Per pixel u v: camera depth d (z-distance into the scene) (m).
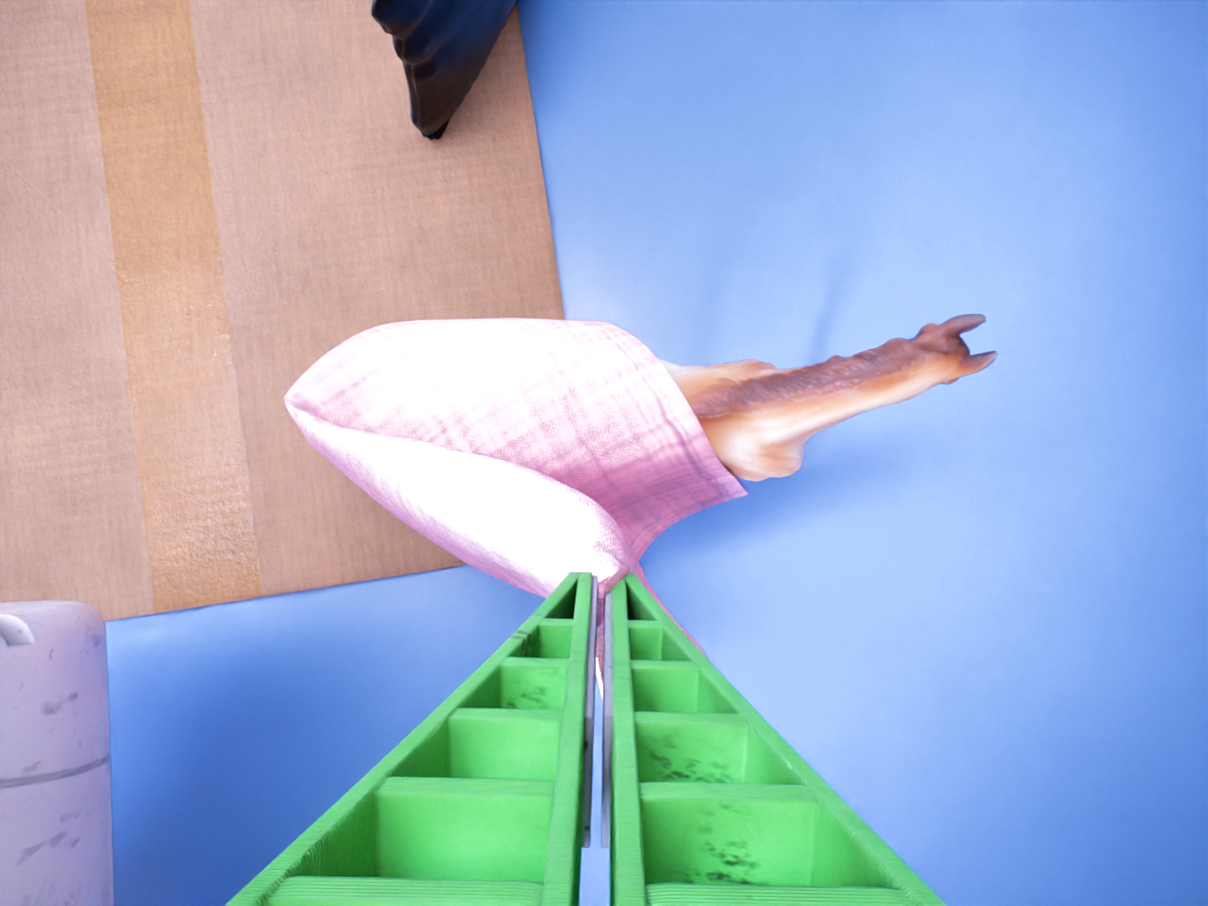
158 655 0.413
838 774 0.420
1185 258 0.447
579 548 0.183
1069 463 0.436
